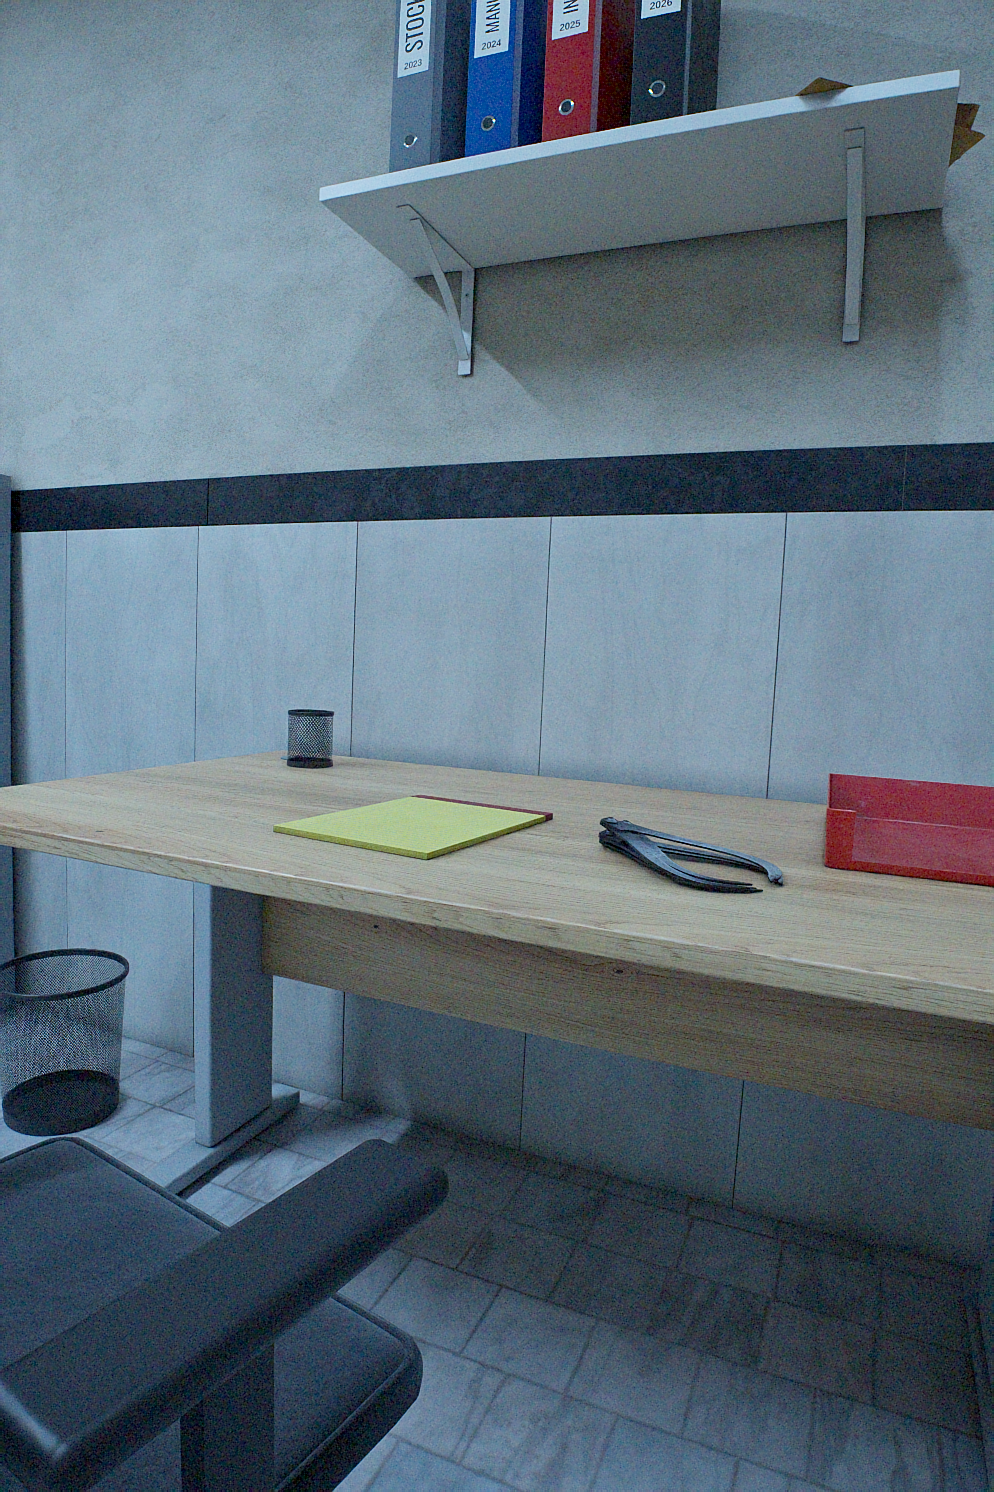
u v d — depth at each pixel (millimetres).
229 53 1743
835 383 1340
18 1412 292
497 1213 1458
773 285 1365
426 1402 1068
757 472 1394
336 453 1704
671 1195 1527
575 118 1187
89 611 1994
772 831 1124
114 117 1875
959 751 1306
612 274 1465
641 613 1486
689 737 1468
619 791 1414
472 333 1574
